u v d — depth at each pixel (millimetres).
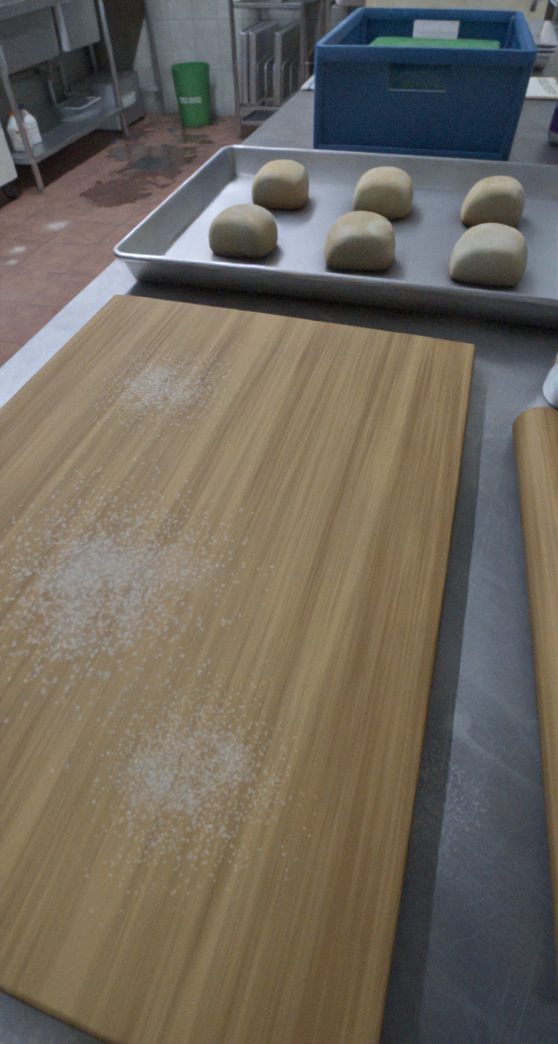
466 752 273
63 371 461
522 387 467
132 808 239
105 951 205
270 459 382
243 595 310
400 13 1024
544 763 251
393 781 243
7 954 205
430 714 286
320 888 217
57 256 2600
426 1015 208
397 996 212
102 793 243
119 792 243
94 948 206
